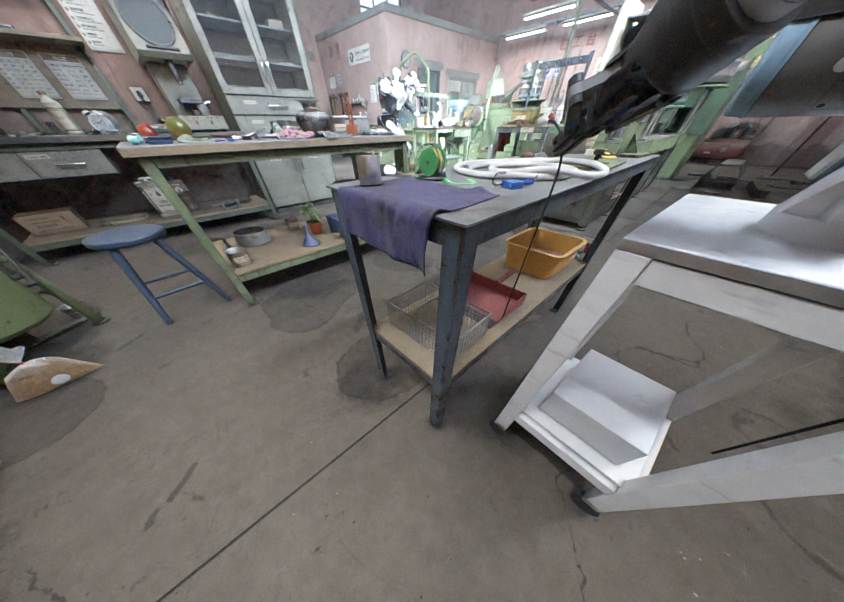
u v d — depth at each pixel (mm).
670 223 297
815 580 520
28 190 1856
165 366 1011
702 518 603
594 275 1567
